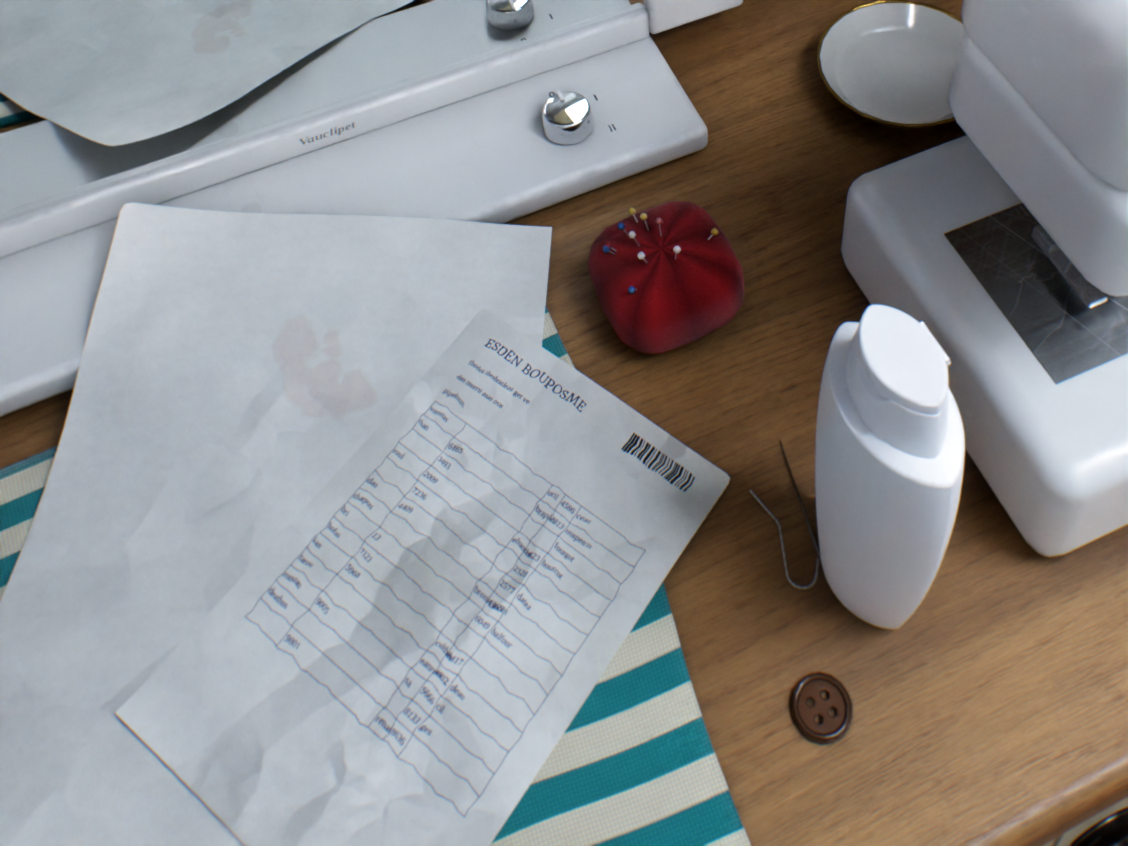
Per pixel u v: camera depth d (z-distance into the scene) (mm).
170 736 526
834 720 522
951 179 614
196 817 509
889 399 434
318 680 537
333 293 645
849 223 627
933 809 505
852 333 478
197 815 509
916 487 443
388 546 572
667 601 553
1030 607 552
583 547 568
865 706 528
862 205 610
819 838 499
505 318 646
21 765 523
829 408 470
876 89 748
